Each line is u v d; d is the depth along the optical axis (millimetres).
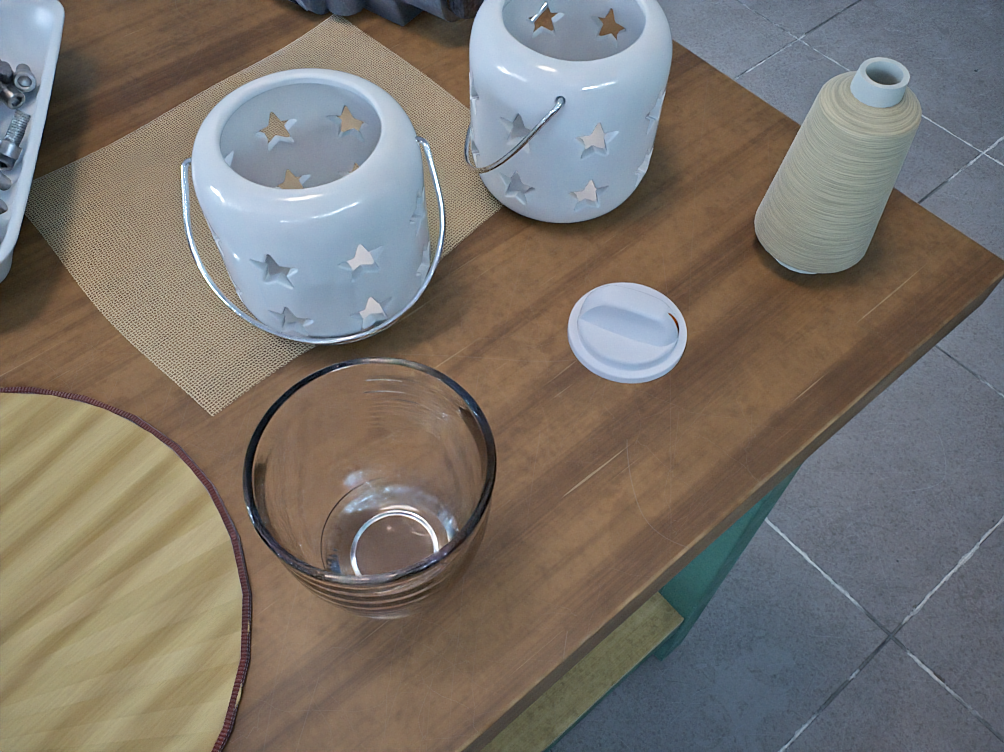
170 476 387
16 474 388
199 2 579
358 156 439
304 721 335
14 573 364
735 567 1138
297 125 422
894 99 371
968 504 1189
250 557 370
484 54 407
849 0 1799
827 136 385
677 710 1042
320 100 412
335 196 349
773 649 1082
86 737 329
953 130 1590
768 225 441
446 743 331
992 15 1772
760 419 408
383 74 541
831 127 381
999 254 1431
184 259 460
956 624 1100
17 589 360
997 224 1466
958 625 1099
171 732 331
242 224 353
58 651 346
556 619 357
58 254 461
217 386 417
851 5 1792
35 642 349
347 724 334
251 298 402
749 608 1109
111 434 400
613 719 1036
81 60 546
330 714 336
